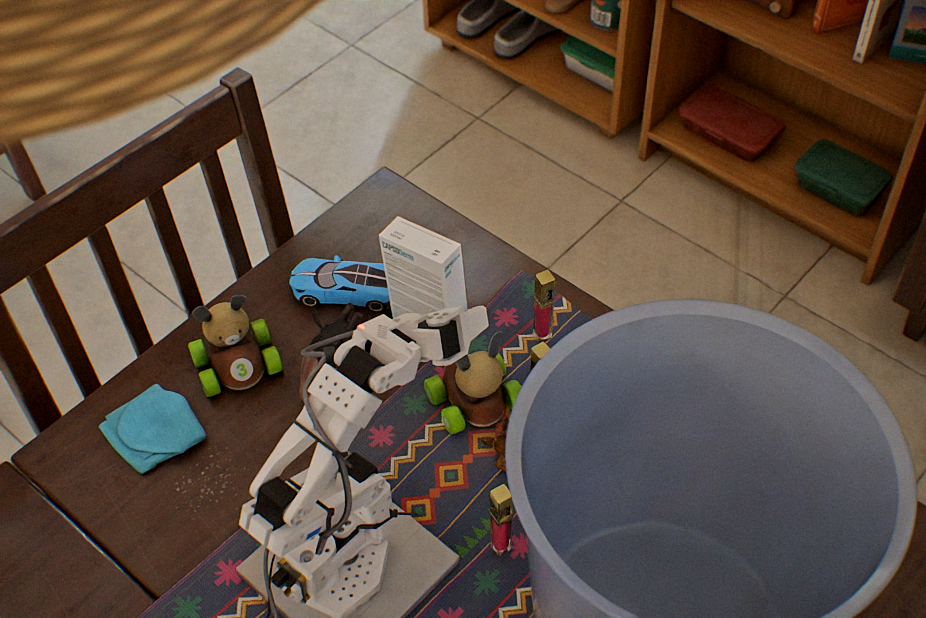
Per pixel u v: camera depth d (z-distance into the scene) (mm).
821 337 2395
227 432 1385
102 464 1363
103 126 2834
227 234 1613
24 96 411
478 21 2856
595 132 2778
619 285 2492
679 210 2619
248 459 1362
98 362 2404
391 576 1249
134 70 421
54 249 1416
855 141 2609
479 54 2854
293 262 1543
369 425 1382
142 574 1277
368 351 1120
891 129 2540
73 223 1419
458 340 1132
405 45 2988
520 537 1290
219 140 1524
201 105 1483
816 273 2499
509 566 1269
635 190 2659
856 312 2433
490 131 2789
